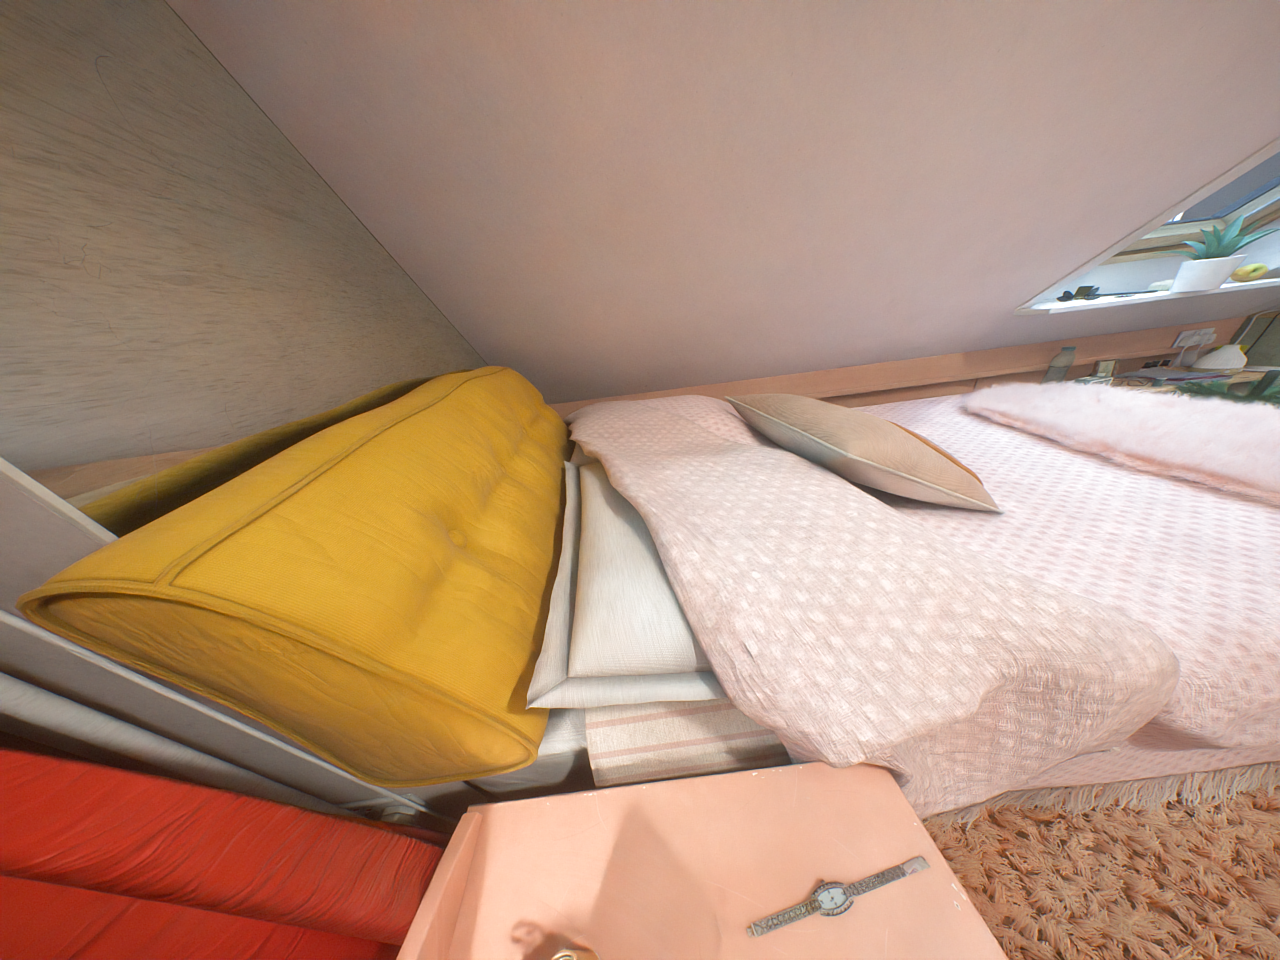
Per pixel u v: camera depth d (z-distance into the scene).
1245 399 1.105
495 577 0.432
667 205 0.739
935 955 0.274
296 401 0.454
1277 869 0.613
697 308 1.080
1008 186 0.802
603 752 0.437
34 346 0.255
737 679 0.354
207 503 0.280
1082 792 0.619
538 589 0.509
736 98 0.574
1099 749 0.478
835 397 1.776
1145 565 0.567
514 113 0.555
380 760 0.369
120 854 0.163
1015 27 0.533
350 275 0.615
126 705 0.390
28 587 0.285
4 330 0.243
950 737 0.432
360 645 0.283
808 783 0.380
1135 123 0.699
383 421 0.474
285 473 0.331
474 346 1.119
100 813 0.159
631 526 0.507
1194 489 0.733
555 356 1.234
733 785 0.386
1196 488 0.736
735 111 0.591
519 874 0.341
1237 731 0.461
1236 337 1.724
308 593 0.261
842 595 0.396
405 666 0.308
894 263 1.000
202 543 0.241
